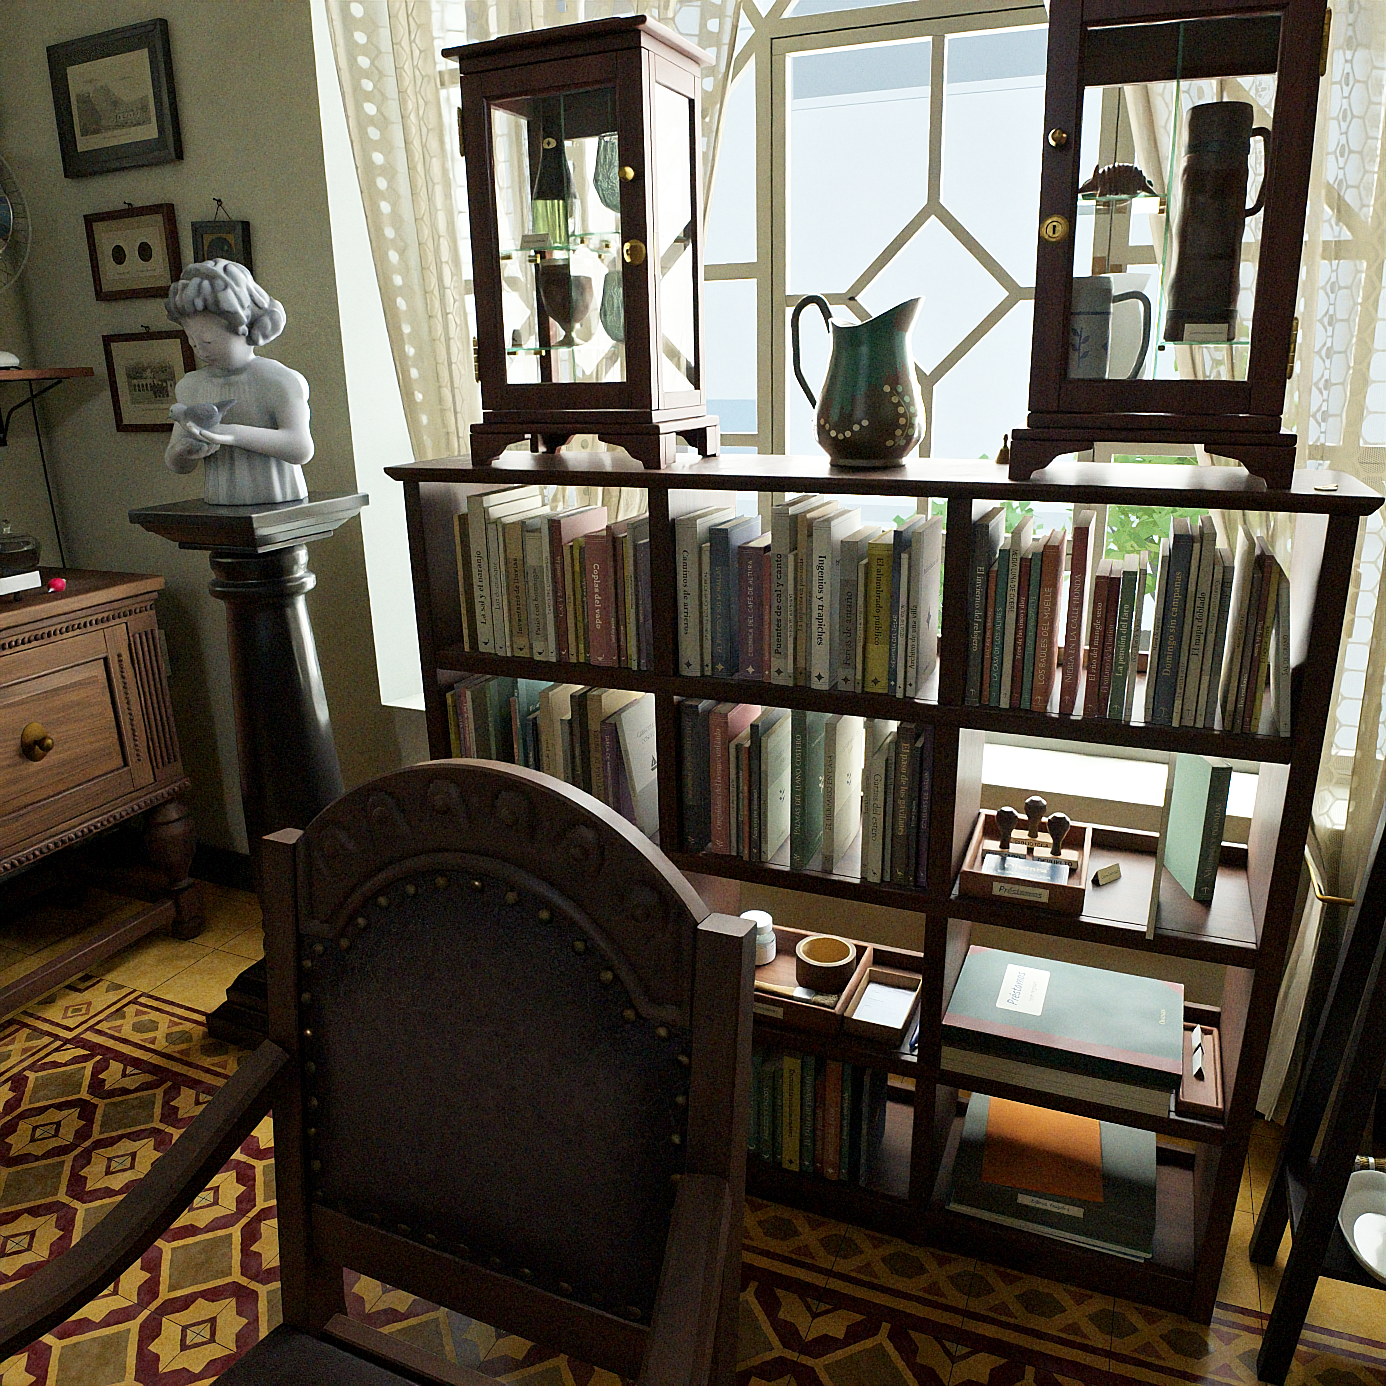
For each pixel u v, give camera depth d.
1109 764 1.894
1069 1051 1.369
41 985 2.095
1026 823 1.516
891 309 1.272
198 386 1.771
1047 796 1.792
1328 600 1.095
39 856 2.035
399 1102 0.829
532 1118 0.781
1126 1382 1.324
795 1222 1.607
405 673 2.350
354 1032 0.836
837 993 1.619
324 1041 0.864
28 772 2.010
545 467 1.435
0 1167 1.723
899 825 1.388
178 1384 1.341
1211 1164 1.395
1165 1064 1.335
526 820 0.762
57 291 2.359
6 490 2.426
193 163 2.108
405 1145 0.833
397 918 0.817
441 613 1.590
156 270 2.207
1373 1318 1.394
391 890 0.823
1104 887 1.389
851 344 1.295
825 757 1.409
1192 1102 1.343
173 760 2.325
